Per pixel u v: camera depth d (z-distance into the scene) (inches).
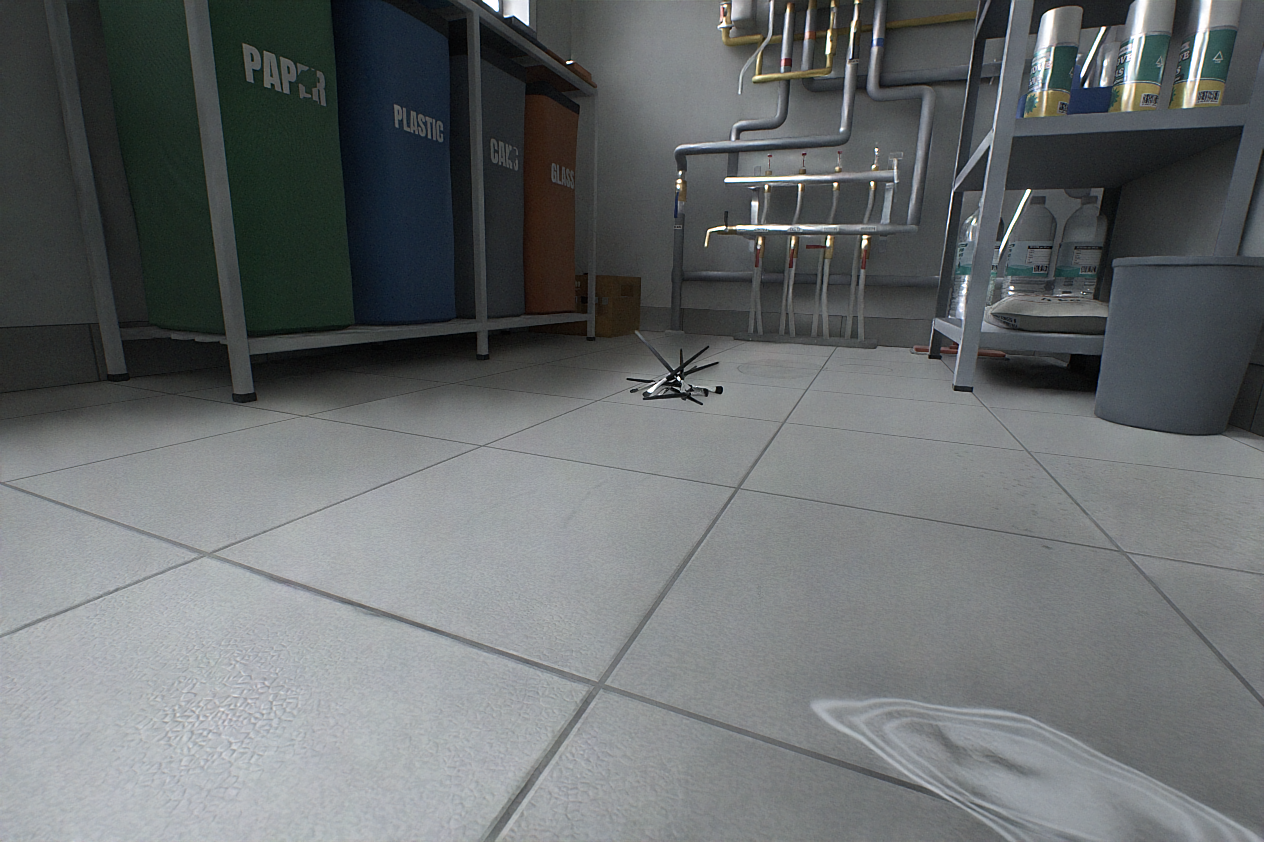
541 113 59.68
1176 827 7.98
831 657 11.60
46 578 13.57
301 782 8.34
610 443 26.66
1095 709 10.29
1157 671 11.38
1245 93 37.54
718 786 8.51
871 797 8.39
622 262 90.80
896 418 33.71
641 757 9.00
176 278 35.01
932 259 73.74
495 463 23.26
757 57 75.04
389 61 40.86
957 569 15.45
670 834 7.74
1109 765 9.05
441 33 44.82
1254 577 15.39
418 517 17.80
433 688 10.38
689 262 86.51
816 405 36.79
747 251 82.80
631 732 9.50
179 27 30.52
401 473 21.74
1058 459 26.19
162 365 40.93
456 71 49.43
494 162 52.88
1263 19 36.42
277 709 9.74
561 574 14.60
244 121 32.27
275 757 8.76
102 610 12.38
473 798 8.19
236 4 31.08
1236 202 35.34
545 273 63.91
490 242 53.87
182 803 7.93
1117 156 43.50
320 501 18.80
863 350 71.58
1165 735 9.70
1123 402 33.40
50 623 11.85
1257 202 35.09
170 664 10.76
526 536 16.71
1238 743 9.54
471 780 8.49
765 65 76.91
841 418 33.28
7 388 33.46
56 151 34.48
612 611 13.02
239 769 8.52
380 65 40.46
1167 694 10.72
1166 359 31.36
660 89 83.04
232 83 31.48
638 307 85.67
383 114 41.14
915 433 30.25
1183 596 14.32
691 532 17.31
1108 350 34.43
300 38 34.47
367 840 7.51
